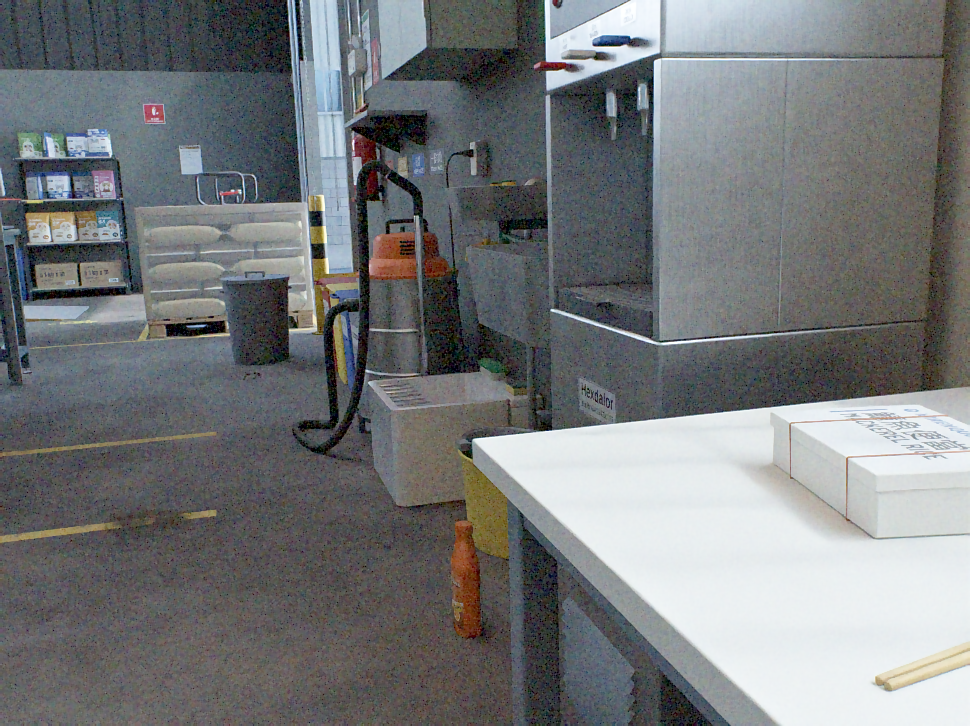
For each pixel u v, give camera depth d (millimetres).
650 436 856
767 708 407
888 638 466
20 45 9670
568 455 803
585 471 756
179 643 2047
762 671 438
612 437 857
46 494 3144
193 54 10159
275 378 5053
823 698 414
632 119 1481
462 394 3364
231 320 5488
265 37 10309
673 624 488
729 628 481
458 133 3699
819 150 1156
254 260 6840
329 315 3515
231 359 5711
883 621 484
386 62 3472
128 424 4105
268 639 2050
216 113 10289
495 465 795
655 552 583
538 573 843
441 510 2846
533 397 2866
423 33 2854
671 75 1084
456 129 3724
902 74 1169
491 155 3286
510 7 2879
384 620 2121
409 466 2861
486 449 830
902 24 1157
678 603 511
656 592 526
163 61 10088
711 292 1148
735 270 1152
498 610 2152
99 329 7298
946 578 534
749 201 1141
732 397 1183
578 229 1488
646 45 1110
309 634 2066
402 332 3429
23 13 9650
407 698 1790
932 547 579
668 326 1140
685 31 1079
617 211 1502
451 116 3784
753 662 446
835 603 506
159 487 3176
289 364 5470
